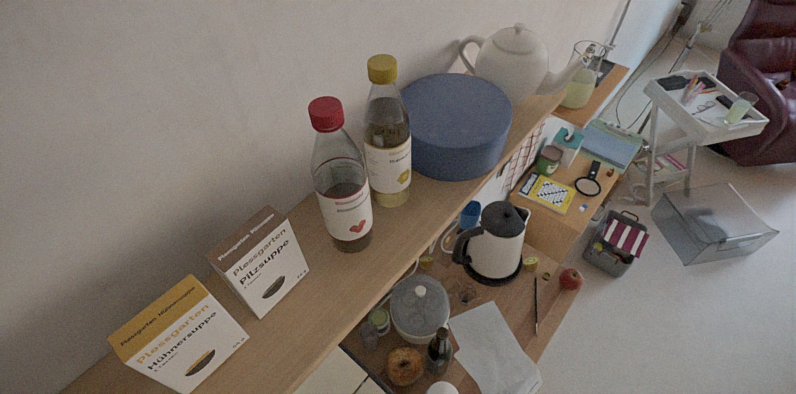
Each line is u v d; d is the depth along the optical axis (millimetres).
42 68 292
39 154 317
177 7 342
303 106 518
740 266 2125
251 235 423
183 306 373
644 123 2566
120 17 314
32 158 314
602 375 1780
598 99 1370
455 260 1089
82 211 365
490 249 1039
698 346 1858
